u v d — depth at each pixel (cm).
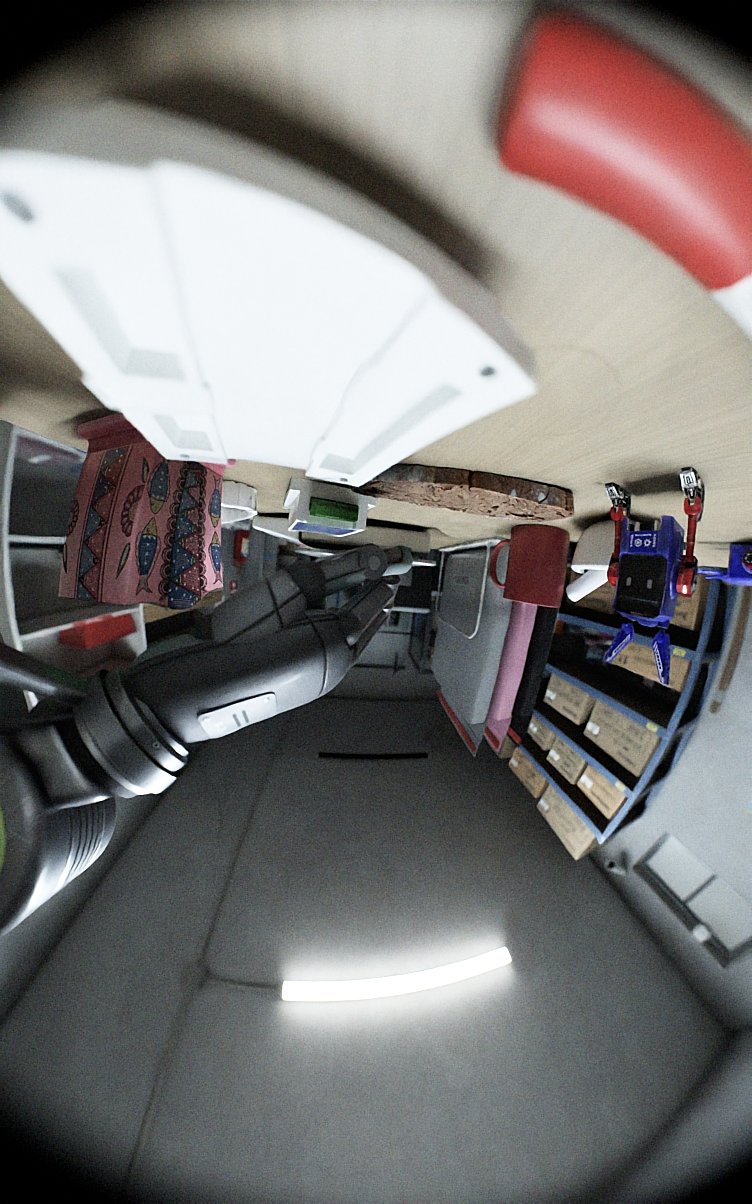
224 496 18.7
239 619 9.4
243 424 5.4
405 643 321.7
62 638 55.2
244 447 6.8
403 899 88.3
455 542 50.7
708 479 6.1
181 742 8.4
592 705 116.5
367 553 13.5
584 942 47.5
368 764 209.4
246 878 83.2
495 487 14.8
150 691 6.8
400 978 44.8
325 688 13.6
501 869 104.9
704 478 6.2
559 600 25.7
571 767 112.4
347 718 282.9
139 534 7.8
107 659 85.6
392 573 15.4
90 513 6.8
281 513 35.2
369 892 91.4
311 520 21.9
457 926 71.3
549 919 65.8
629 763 76.9
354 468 9.1
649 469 8.0
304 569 11.5
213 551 14.6
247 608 9.6
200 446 6.0
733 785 39.9
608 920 53.8
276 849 108.4
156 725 6.8
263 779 163.8
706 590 57.6
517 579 27.2
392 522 37.6
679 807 60.3
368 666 321.8
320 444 6.6
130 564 7.5
